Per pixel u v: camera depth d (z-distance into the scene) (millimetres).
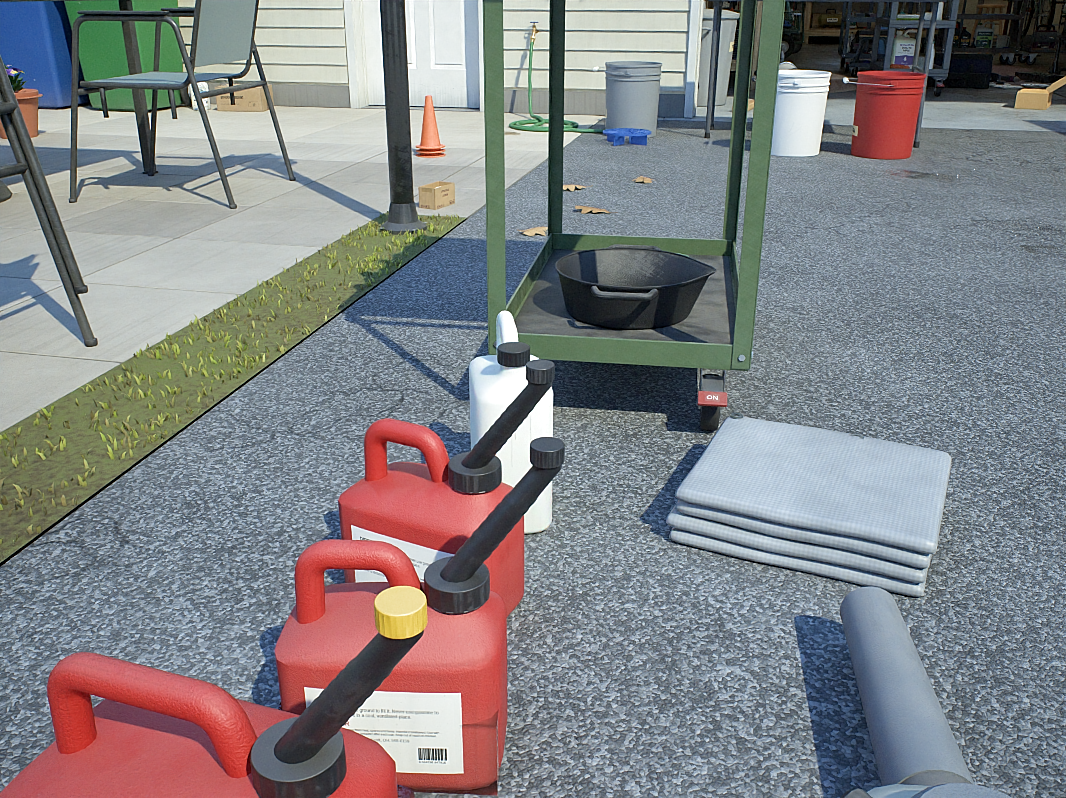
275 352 2064
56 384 1891
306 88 6397
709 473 1367
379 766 706
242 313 2312
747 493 1313
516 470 1332
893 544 1218
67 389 1868
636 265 2004
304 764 640
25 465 1571
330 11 6167
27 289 2490
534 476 858
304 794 633
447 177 4015
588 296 1787
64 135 5122
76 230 3101
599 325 1809
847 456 1412
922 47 12273
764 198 1511
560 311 1900
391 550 903
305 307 2357
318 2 6157
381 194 3660
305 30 6249
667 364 1643
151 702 667
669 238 2314
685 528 1338
